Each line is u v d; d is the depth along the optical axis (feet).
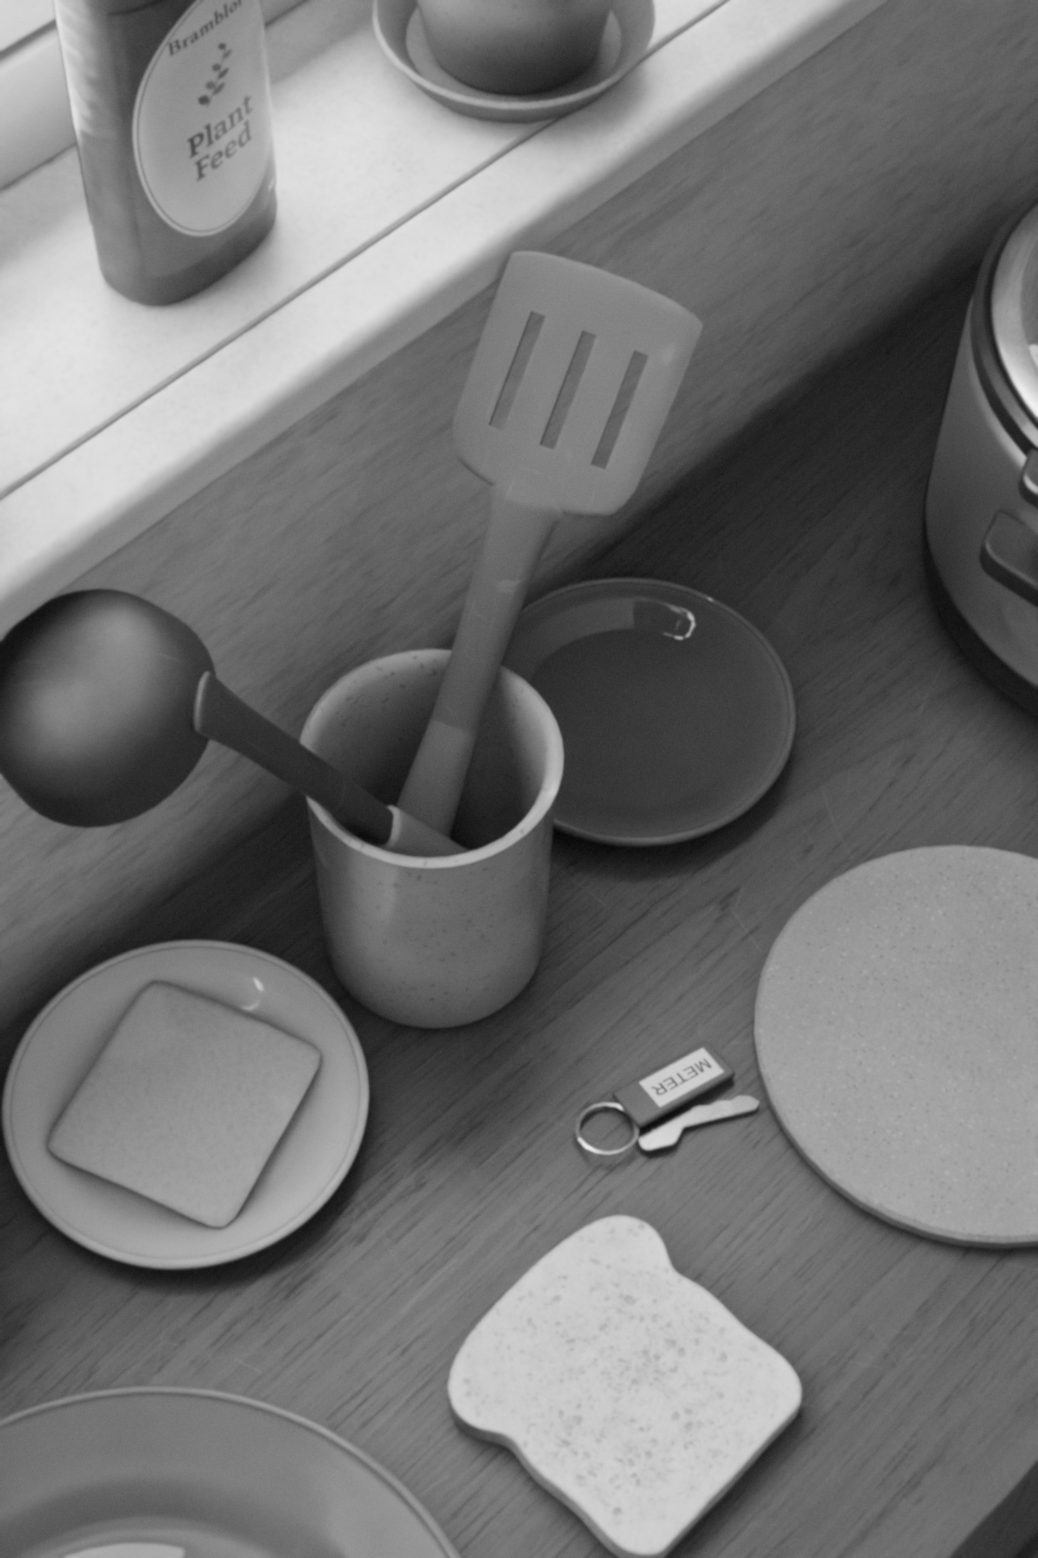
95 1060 3.508
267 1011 3.546
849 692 3.906
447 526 3.748
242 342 3.048
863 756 3.840
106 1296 3.343
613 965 3.632
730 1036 3.571
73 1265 3.366
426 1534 3.101
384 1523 3.112
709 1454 3.193
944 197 4.330
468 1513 3.189
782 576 4.031
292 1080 3.467
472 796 3.595
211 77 2.849
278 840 3.742
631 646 3.919
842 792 3.803
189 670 2.906
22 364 3.022
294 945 3.643
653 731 3.830
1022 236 3.664
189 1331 3.318
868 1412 3.270
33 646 2.903
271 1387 3.277
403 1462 3.224
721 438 4.264
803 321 4.219
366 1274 3.365
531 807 3.475
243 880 3.702
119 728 2.851
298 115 3.269
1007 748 3.852
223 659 3.509
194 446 2.957
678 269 3.787
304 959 3.630
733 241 3.861
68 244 3.134
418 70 3.295
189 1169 3.391
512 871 3.276
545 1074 3.534
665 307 3.153
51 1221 3.341
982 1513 3.198
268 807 3.877
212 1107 3.442
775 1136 3.486
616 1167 3.456
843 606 3.999
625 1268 3.331
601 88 3.218
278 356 3.036
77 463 2.938
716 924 3.672
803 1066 3.509
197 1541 3.140
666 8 3.395
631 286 3.156
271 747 3.014
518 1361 3.258
